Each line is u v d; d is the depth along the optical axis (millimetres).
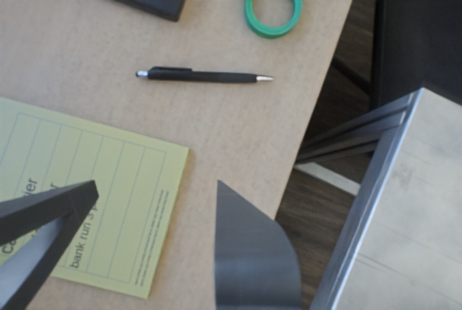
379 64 646
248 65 326
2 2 313
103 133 301
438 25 655
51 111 299
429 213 311
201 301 304
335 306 297
